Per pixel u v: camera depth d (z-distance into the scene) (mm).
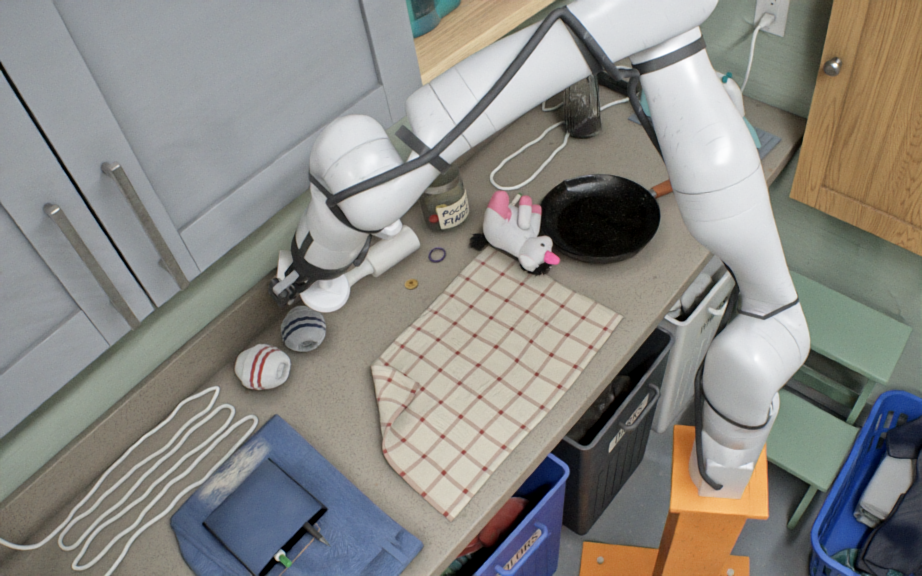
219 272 1182
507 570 1351
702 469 921
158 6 594
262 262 1247
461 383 1170
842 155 1336
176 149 678
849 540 1758
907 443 1733
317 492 1052
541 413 1112
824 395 1999
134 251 684
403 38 828
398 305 1297
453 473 1066
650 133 710
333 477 1067
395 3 792
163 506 1092
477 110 593
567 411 1111
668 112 669
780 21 1380
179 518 1045
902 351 1546
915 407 1714
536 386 1146
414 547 977
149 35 601
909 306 1604
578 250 1311
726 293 1786
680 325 1613
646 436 1879
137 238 680
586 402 1126
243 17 665
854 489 1845
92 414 1102
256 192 771
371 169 620
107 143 611
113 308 694
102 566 1035
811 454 1680
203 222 735
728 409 820
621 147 1496
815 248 1708
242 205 765
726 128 653
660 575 1271
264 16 682
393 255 1329
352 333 1270
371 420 1149
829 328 1615
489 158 1528
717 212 675
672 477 1011
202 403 1214
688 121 660
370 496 1062
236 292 1232
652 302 1223
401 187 618
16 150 549
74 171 598
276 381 1190
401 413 1148
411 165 603
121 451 1159
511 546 1390
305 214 751
